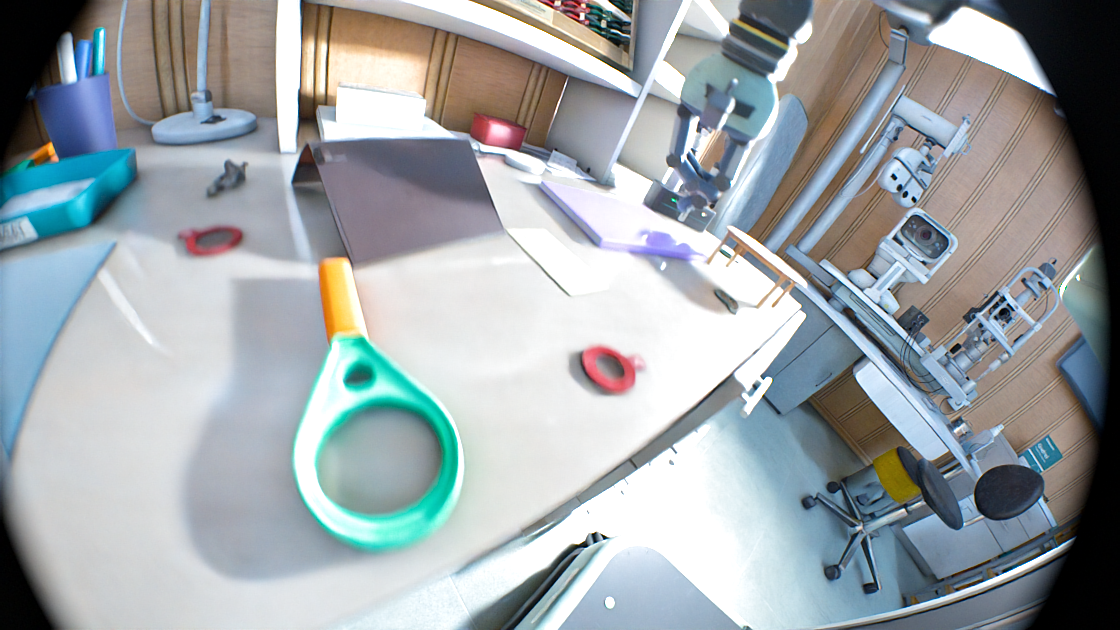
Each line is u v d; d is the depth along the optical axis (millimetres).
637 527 845
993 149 653
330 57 341
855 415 1543
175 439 76
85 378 66
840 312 1305
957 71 653
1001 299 716
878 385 997
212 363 101
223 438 85
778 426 1454
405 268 190
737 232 412
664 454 1083
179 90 238
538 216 330
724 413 1375
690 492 992
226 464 80
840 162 1125
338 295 136
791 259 1735
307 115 384
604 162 555
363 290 164
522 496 114
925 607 205
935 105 824
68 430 52
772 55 158
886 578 891
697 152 496
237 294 129
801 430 1507
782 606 739
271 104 339
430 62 430
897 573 923
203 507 68
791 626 689
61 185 106
